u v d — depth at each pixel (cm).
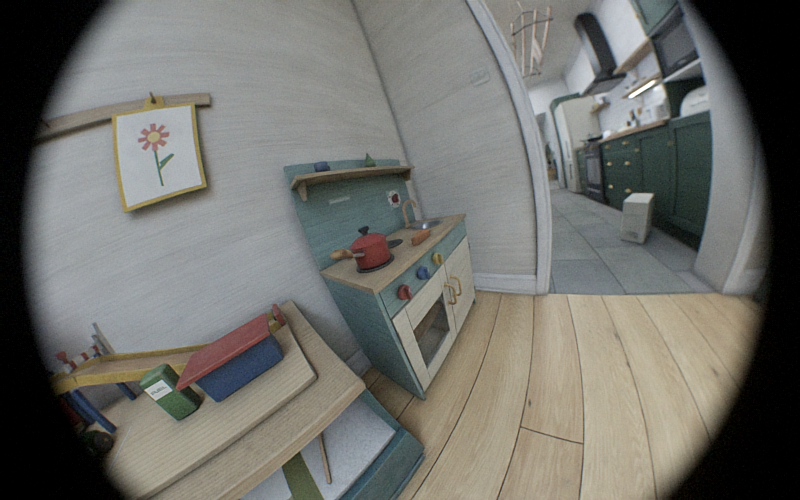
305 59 47.0
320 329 52.7
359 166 65.5
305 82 48.8
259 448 7.2
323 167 46.5
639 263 46.1
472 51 49.2
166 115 16.4
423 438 31.8
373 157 77.5
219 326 29.1
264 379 15.4
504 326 63.9
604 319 38.8
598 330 37.1
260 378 15.5
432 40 55.8
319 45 50.7
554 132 265.5
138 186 14.3
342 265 50.9
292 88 45.3
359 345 64.6
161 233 20.2
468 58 52.0
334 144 61.0
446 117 72.9
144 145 13.9
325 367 18.3
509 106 52.8
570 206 175.0
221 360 11.8
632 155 66.9
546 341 46.9
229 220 34.2
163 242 20.5
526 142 53.8
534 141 51.6
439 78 64.9
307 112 51.2
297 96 47.3
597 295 50.2
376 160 73.1
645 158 53.2
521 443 21.3
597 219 112.0
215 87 25.6
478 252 91.2
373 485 13.9
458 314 64.9
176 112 18.3
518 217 69.8
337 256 28.9
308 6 41.1
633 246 58.0
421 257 45.2
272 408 11.4
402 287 35.6
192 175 24.6
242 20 23.5
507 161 63.9
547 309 60.6
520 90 45.9
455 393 43.8
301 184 41.9
